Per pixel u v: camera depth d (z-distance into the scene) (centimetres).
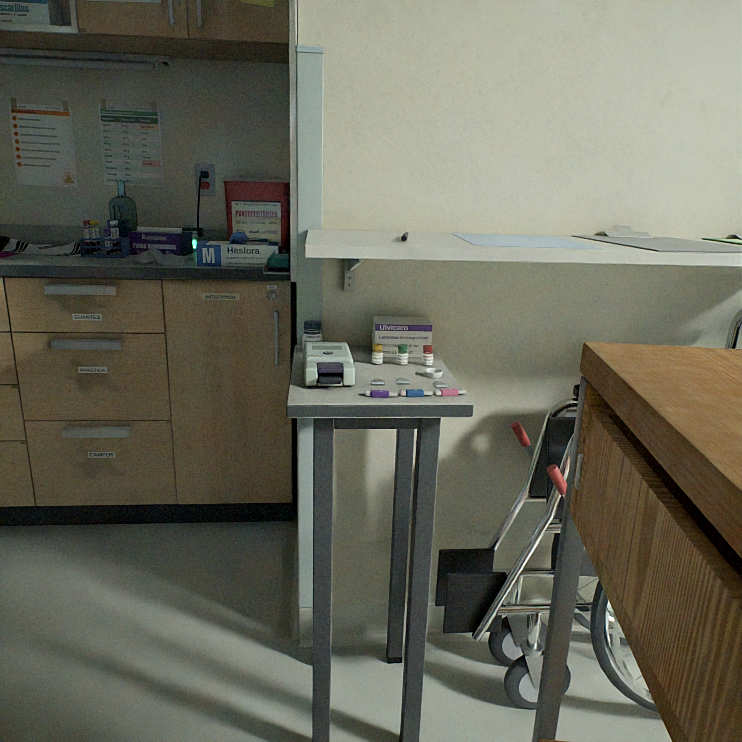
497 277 134.5
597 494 56.7
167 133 221.1
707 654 34.9
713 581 34.6
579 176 129.6
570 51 122.3
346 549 151.2
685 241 121.6
